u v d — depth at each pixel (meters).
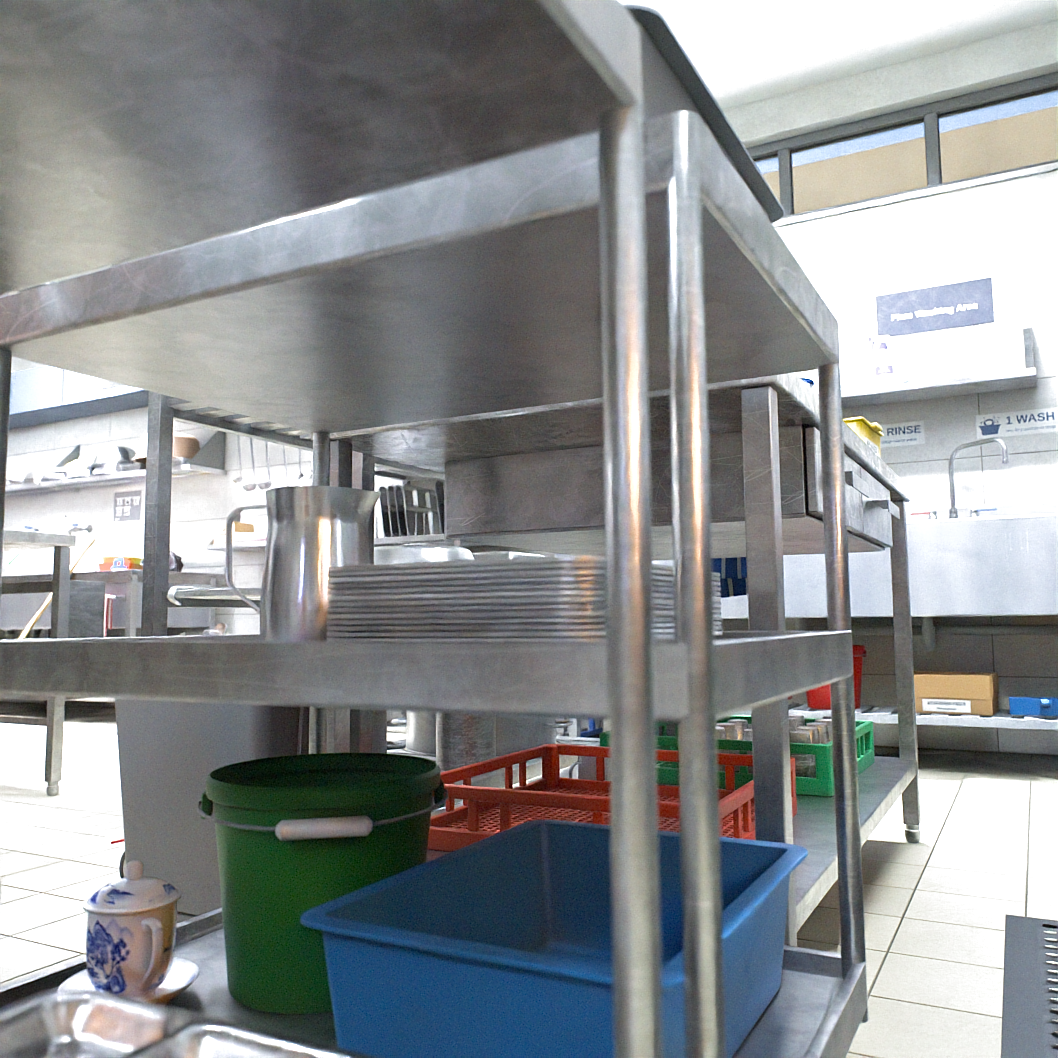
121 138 0.543
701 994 0.558
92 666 0.835
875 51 4.081
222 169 0.582
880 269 4.128
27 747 4.249
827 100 4.302
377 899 0.836
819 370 1.050
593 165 0.639
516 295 0.812
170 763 1.557
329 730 1.454
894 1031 1.249
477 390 1.146
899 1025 1.267
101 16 0.434
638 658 0.485
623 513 0.492
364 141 0.549
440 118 0.525
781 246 0.814
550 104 0.512
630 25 0.512
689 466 0.589
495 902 1.002
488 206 0.677
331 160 0.572
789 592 3.554
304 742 1.544
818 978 0.991
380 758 1.143
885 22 3.883
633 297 0.504
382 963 0.738
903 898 1.838
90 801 2.935
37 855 2.251
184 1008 0.930
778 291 0.812
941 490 3.936
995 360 3.881
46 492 6.714
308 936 0.910
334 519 1.079
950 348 3.966
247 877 0.925
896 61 4.156
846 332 4.175
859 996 0.940
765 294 0.816
